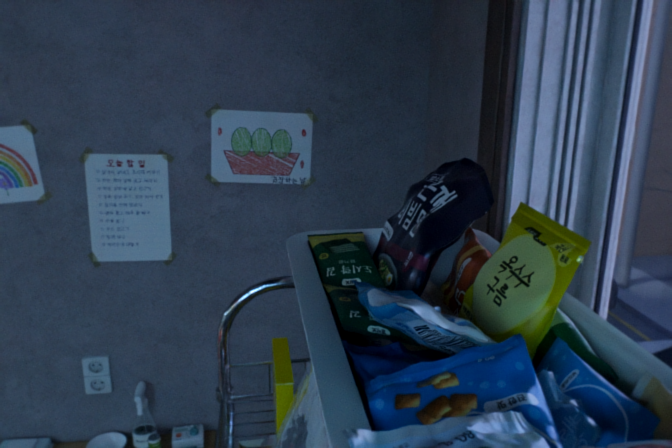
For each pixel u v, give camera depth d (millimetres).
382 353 430
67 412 1691
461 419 265
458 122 1373
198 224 1599
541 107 1083
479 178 520
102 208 1547
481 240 628
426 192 545
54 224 1540
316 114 1567
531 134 1095
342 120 1582
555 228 424
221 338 688
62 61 1437
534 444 258
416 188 587
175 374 1711
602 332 418
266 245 1646
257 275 1666
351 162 1618
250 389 1762
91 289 1603
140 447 1666
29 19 1400
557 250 398
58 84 1449
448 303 590
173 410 1741
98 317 1628
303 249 594
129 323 1646
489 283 457
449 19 1410
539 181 1124
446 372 336
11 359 1623
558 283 395
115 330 1646
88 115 1480
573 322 439
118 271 1601
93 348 1650
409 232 540
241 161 1569
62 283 1586
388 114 1597
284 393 579
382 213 1673
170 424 1752
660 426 309
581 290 1189
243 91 1522
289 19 1491
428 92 1592
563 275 394
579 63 1055
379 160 1628
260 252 1648
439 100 1503
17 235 1534
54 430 1700
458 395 317
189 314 1666
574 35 1045
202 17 1458
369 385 357
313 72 1536
